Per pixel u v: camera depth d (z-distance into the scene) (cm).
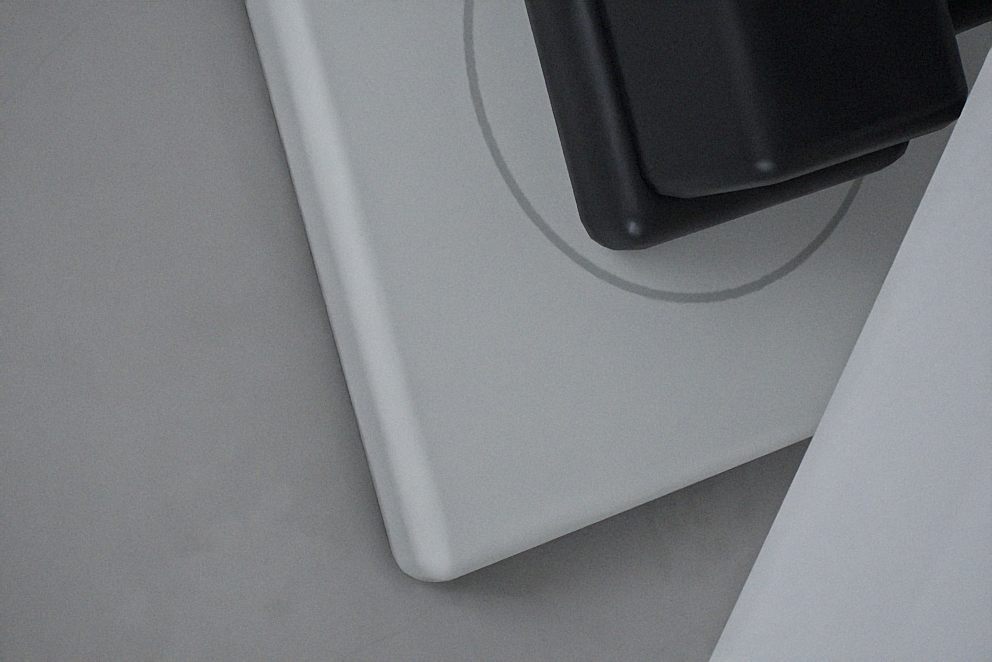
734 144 22.6
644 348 24.8
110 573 22.8
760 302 25.5
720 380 25.2
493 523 23.8
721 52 22.4
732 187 23.0
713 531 26.3
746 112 22.5
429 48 23.6
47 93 22.6
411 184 23.5
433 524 23.5
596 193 23.7
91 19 22.8
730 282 25.3
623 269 24.6
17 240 22.4
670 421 24.9
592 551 25.5
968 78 27.0
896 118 23.2
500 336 23.9
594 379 24.5
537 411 24.1
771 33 22.5
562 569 25.3
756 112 22.5
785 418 25.6
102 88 22.9
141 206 23.0
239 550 23.5
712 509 26.2
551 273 24.2
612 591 25.6
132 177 23.0
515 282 24.0
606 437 24.5
